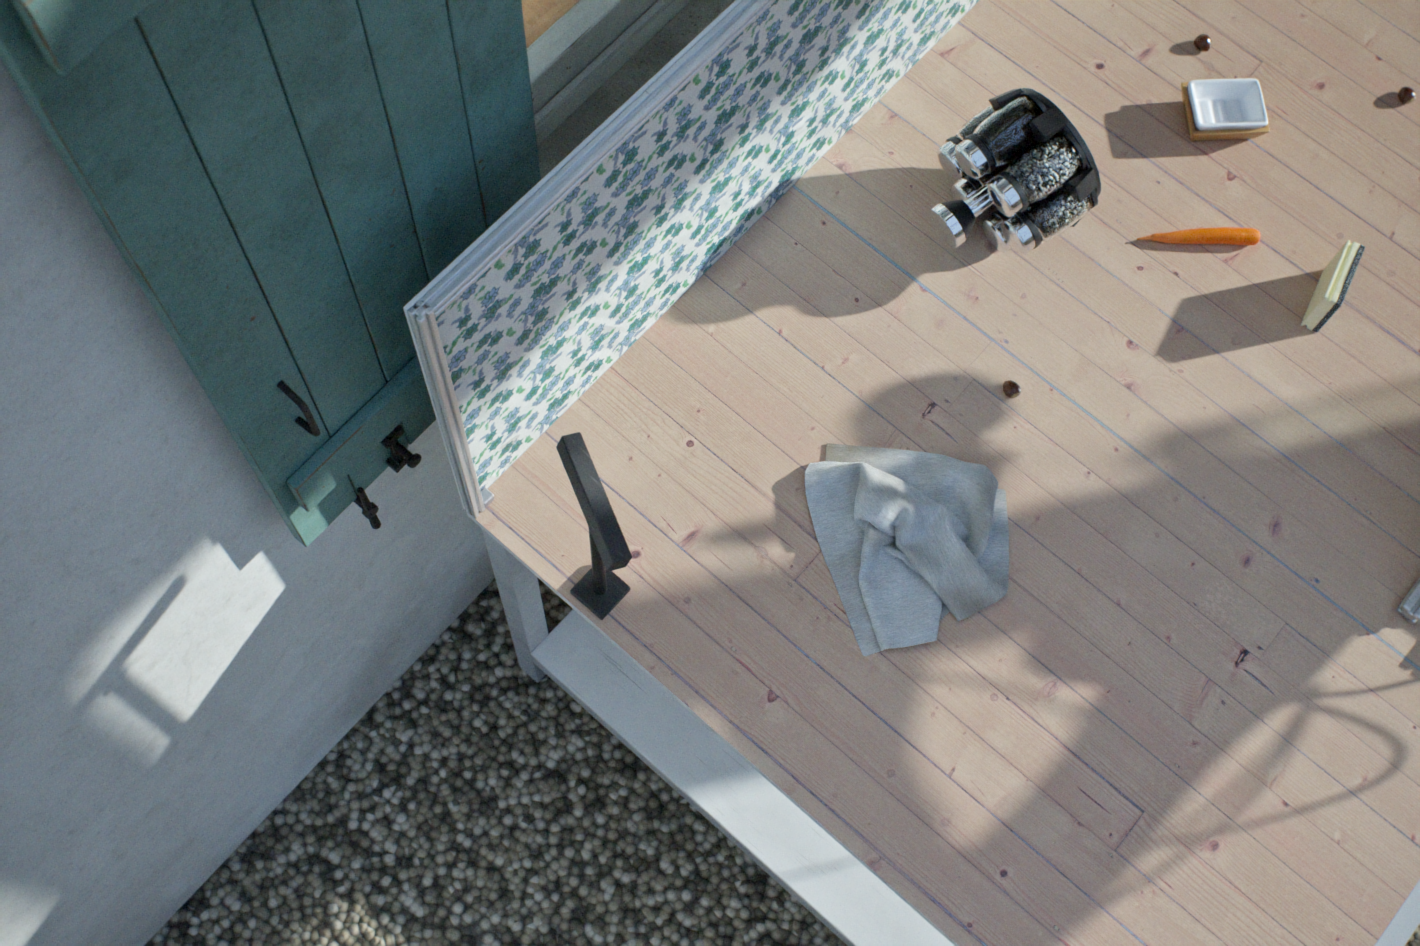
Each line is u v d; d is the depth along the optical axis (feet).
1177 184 8.081
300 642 8.160
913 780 6.921
